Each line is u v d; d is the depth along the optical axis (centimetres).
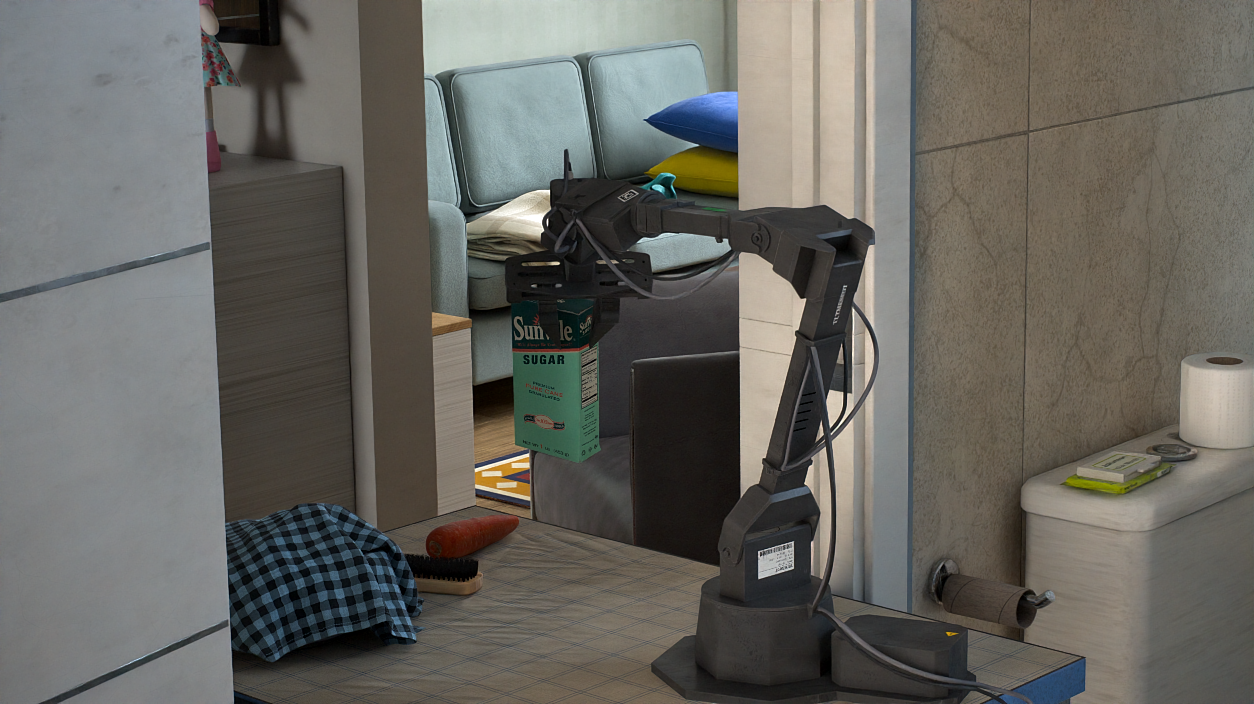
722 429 404.5
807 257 232.9
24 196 180.8
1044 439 302.8
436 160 706.6
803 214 238.0
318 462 456.4
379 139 450.3
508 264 268.7
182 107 194.7
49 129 182.4
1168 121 314.6
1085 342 306.8
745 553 243.7
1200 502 295.7
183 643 200.5
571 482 446.4
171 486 197.6
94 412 189.2
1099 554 291.3
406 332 461.1
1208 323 328.4
